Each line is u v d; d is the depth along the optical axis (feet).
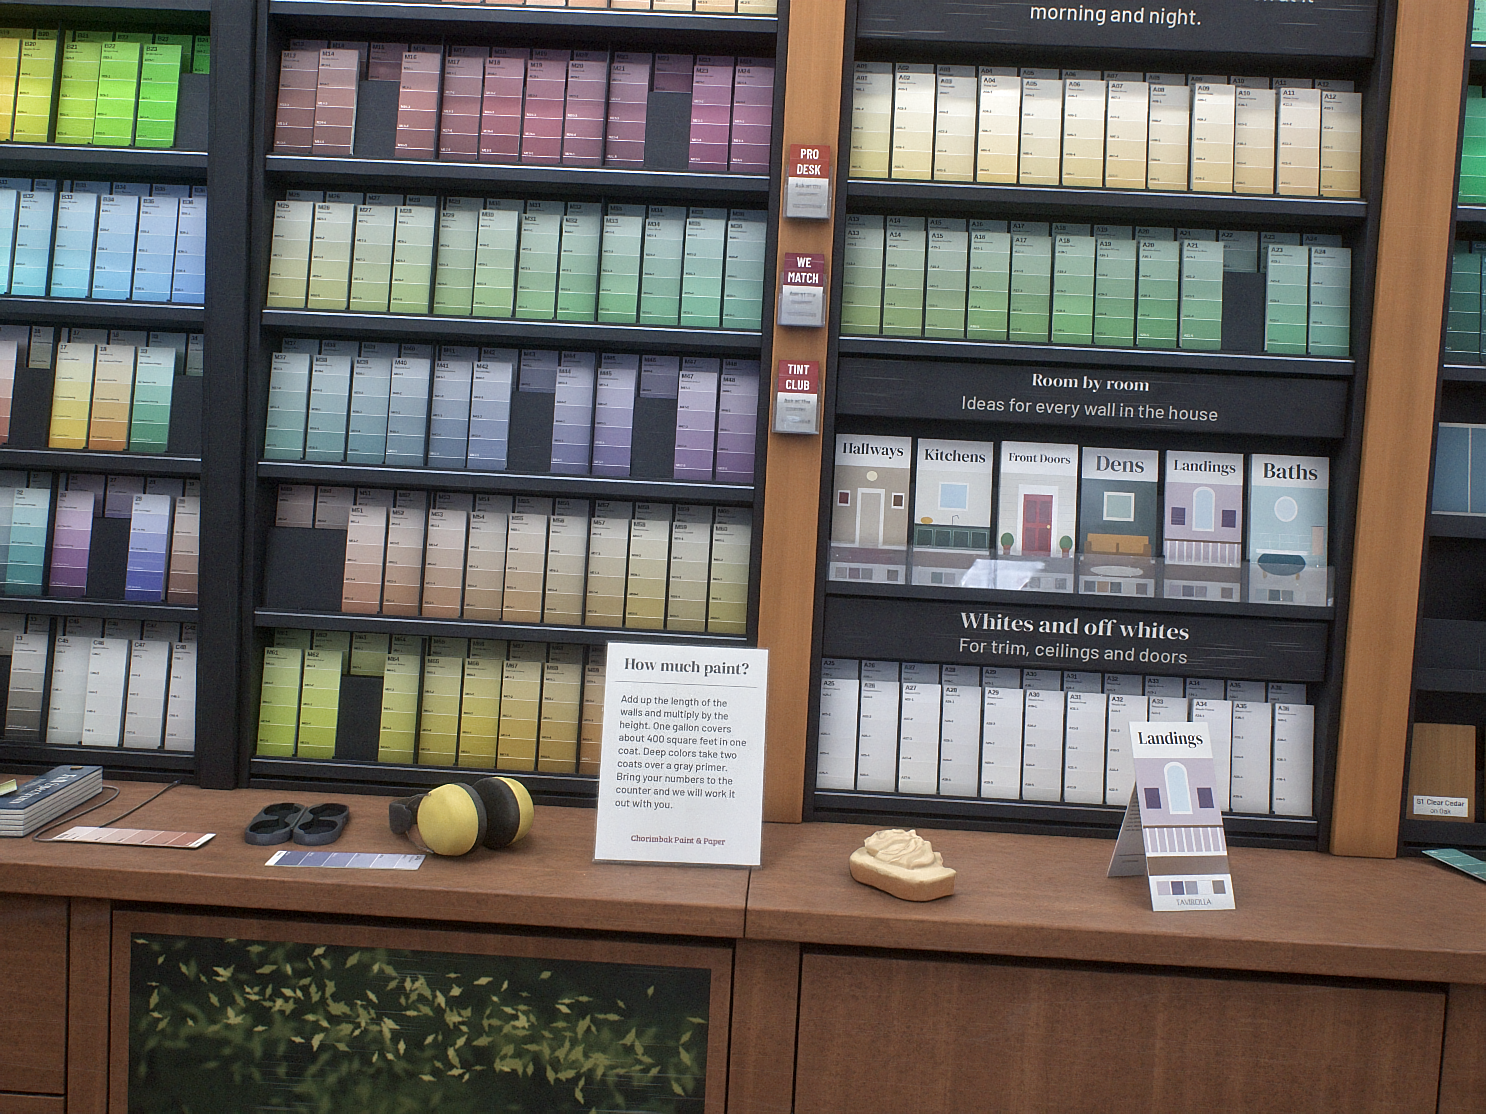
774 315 5.329
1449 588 5.632
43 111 5.522
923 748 5.553
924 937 4.368
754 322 5.441
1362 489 5.290
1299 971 4.328
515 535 5.576
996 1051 4.481
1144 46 5.300
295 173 5.448
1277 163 5.356
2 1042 4.614
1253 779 5.516
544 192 5.512
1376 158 5.239
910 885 4.502
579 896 4.408
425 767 5.577
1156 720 5.553
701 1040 4.516
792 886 4.623
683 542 5.572
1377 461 5.271
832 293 5.355
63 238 5.561
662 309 5.477
